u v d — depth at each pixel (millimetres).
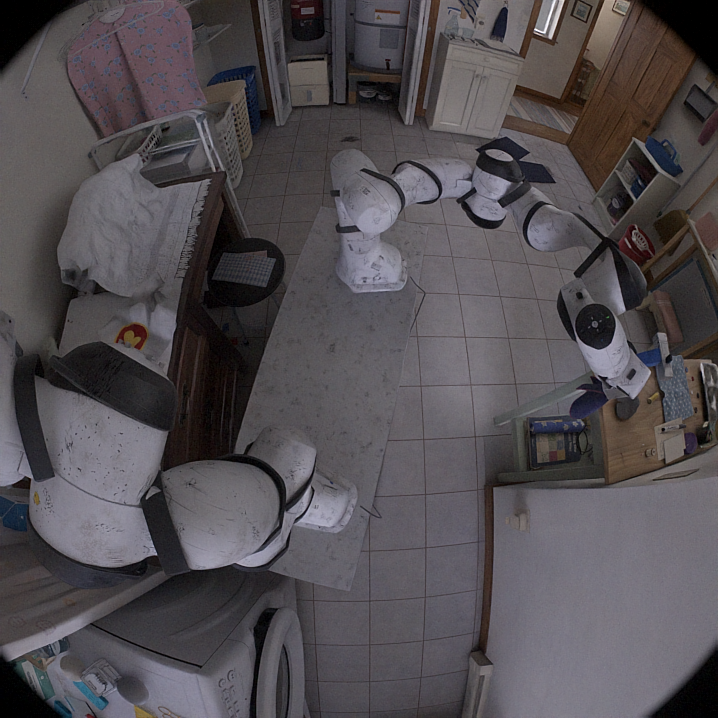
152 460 212
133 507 192
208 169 1538
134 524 192
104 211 730
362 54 1960
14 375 134
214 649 481
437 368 1586
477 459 1447
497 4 1123
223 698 370
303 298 985
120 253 820
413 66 1697
